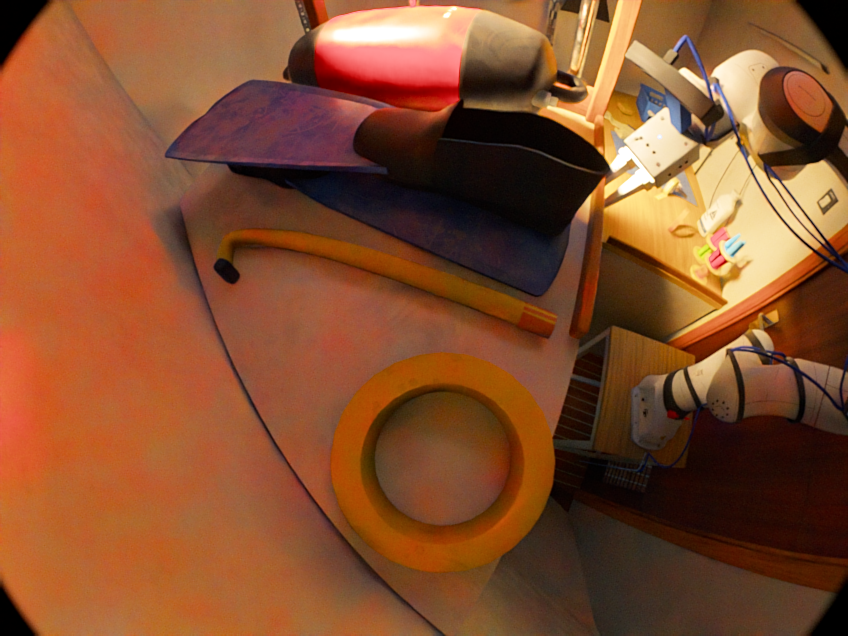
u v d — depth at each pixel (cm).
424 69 26.1
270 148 25.5
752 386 26.8
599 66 101.0
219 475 13.2
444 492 20.0
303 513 17.8
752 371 27.7
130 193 20.7
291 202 32.9
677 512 49.6
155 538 6.3
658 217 73.5
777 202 34.7
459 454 21.0
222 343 26.5
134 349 12.5
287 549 13.1
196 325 23.1
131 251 17.1
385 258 25.4
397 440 21.8
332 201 29.9
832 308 17.1
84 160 11.9
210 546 8.6
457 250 26.8
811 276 23.7
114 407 8.6
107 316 11.0
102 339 9.8
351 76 29.5
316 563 14.0
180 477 10.2
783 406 21.0
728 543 26.9
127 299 14.0
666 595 34.1
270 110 28.1
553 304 24.9
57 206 7.8
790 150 8.6
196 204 36.7
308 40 27.2
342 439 18.3
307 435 22.3
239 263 30.0
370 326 25.5
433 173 23.7
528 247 26.4
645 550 52.6
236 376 24.8
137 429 9.4
